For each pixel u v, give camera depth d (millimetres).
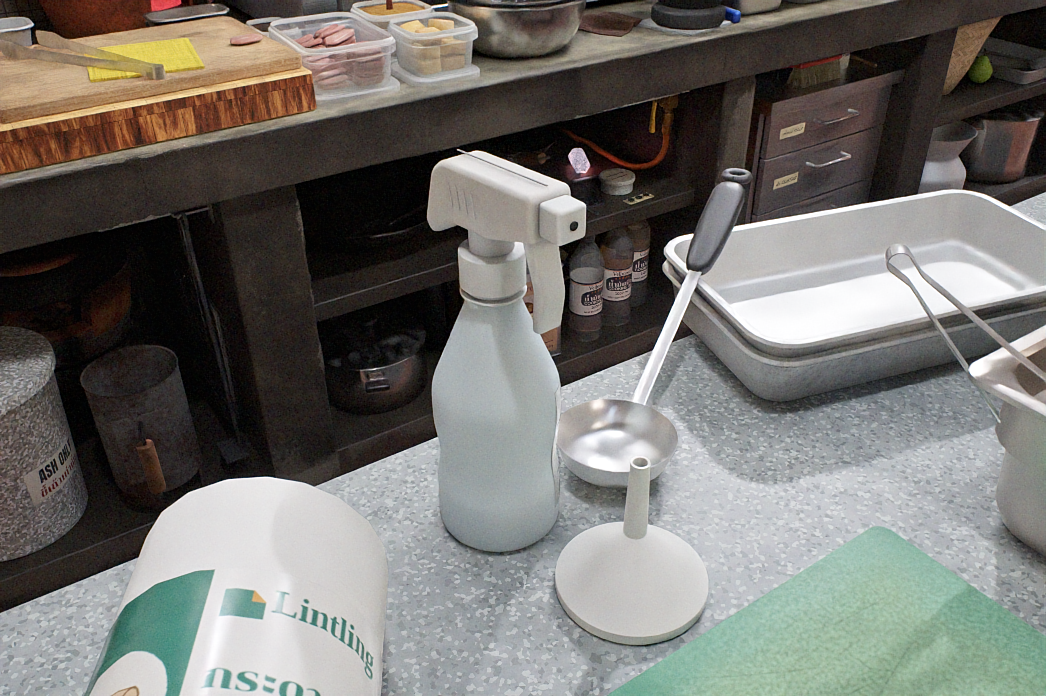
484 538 497
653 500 540
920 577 469
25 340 1601
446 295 2394
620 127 2332
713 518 527
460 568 496
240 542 362
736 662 426
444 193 431
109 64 1381
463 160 422
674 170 2210
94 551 1653
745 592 481
